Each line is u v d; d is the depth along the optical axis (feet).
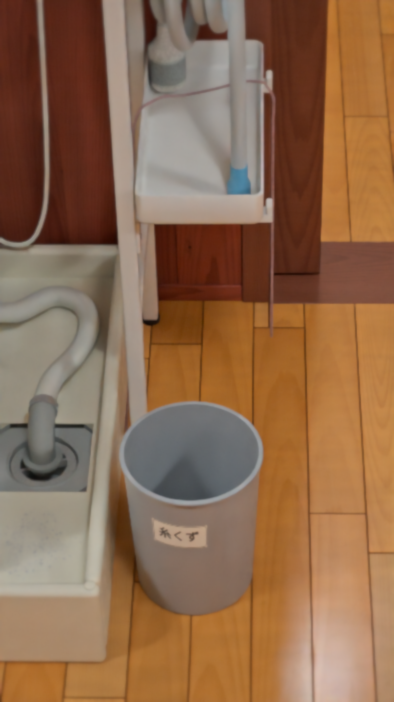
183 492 7.513
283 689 7.038
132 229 7.097
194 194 7.124
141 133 7.211
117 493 7.708
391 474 7.882
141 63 7.636
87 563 6.970
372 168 9.535
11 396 7.897
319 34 7.925
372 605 7.341
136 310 7.386
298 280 8.868
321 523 7.679
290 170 8.436
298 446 8.022
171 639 7.233
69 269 8.452
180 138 7.407
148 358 8.475
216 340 8.555
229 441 7.265
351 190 9.397
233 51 6.575
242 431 7.164
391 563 7.505
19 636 7.035
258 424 8.130
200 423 7.264
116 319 8.013
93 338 8.057
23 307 8.116
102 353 8.091
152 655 7.175
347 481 7.857
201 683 7.068
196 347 8.521
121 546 7.606
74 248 8.392
